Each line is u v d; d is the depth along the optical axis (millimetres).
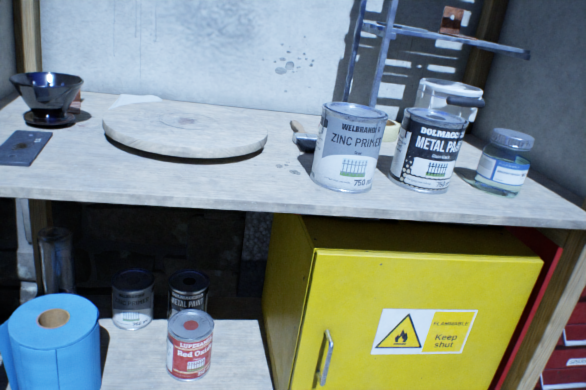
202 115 889
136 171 675
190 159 753
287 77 1128
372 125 669
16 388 916
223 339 1161
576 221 741
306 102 1162
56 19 998
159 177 666
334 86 1155
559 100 915
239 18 1055
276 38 1086
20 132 743
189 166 723
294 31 1085
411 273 815
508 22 1086
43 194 588
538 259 860
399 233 878
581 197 847
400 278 816
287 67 1118
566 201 819
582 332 1157
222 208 634
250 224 1378
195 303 1146
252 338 1179
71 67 1045
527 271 856
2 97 927
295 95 1150
